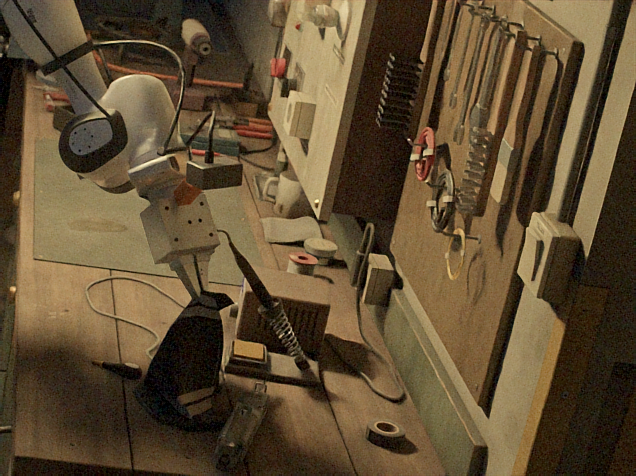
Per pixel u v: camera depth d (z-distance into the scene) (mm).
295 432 2274
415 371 2460
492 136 2146
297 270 2857
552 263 1932
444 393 2305
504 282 2131
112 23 4278
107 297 2601
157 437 2172
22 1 2332
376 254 2715
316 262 2865
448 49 2534
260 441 2225
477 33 2395
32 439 2090
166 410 2254
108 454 2096
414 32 2646
